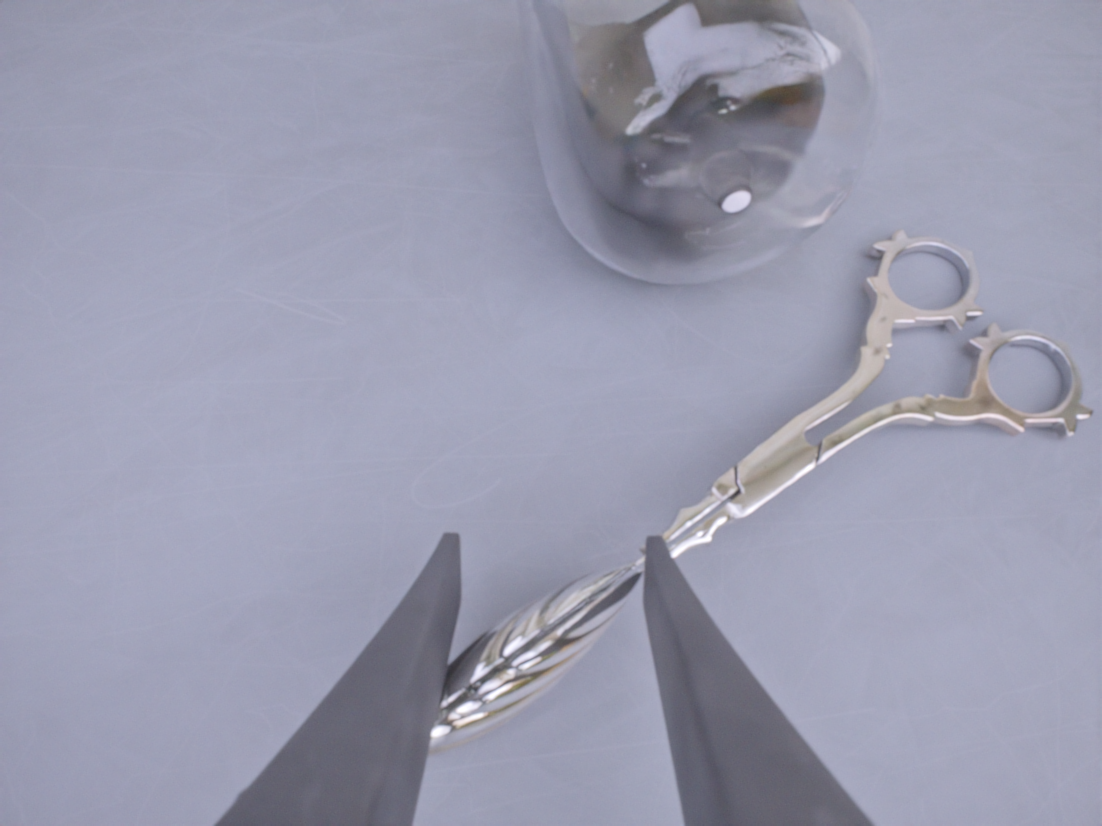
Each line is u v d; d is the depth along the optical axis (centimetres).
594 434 20.7
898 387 22.9
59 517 17.7
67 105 22.9
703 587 19.3
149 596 17.3
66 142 22.3
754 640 18.9
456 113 25.1
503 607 18.3
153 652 16.8
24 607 16.8
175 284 20.8
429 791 16.4
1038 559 21.1
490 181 24.1
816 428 21.9
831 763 17.9
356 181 23.3
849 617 19.5
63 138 22.4
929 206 26.5
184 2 25.5
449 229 23.0
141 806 15.5
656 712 17.8
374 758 9.5
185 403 19.4
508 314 22.0
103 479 18.3
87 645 16.6
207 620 17.2
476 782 16.6
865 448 21.8
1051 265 26.1
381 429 19.9
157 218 21.7
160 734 16.1
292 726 16.5
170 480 18.5
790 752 9.7
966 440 22.4
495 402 20.7
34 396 18.9
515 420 20.5
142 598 17.2
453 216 23.3
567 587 15.8
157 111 23.3
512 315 22.0
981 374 22.7
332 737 9.9
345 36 25.9
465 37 26.8
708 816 9.6
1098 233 27.1
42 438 18.5
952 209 26.6
